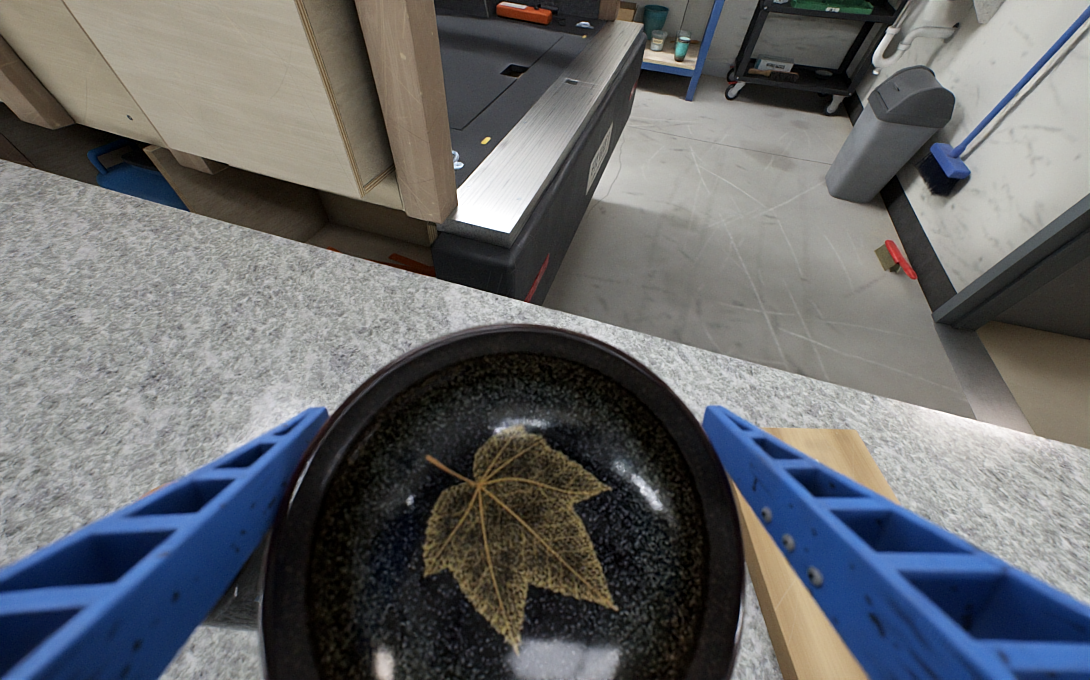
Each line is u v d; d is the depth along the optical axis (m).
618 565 0.102
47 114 0.729
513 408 0.107
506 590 0.101
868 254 1.807
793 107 2.896
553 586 0.102
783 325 1.484
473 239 0.655
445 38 1.213
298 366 0.383
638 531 0.103
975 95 1.753
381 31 0.445
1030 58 1.560
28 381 0.356
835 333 1.476
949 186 1.661
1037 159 1.391
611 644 0.093
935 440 0.381
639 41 1.446
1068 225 1.223
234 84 0.481
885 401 0.406
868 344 1.452
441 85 0.517
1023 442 0.387
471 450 0.107
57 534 0.286
